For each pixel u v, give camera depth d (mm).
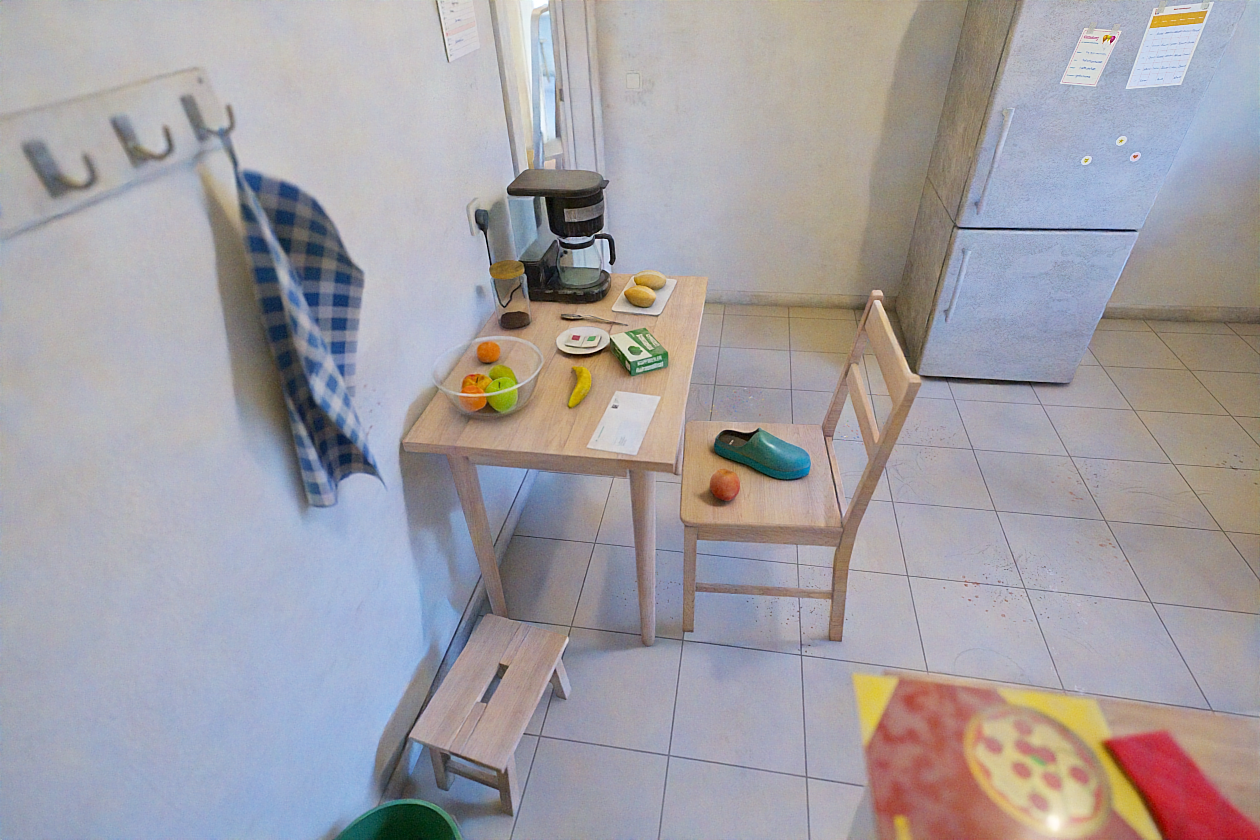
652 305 1906
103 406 789
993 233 2442
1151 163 2231
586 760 1636
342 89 1188
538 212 1835
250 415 1020
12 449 698
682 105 2980
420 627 1643
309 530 1182
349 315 1130
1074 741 723
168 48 844
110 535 810
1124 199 2308
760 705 1732
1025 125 2220
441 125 1561
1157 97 2121
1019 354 2710
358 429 1125
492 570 1788
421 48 1449
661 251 3414
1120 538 2142
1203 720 743
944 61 2724
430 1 1475
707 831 1502
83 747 802
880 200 3087
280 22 1030
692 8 2754
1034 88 2154
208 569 963
